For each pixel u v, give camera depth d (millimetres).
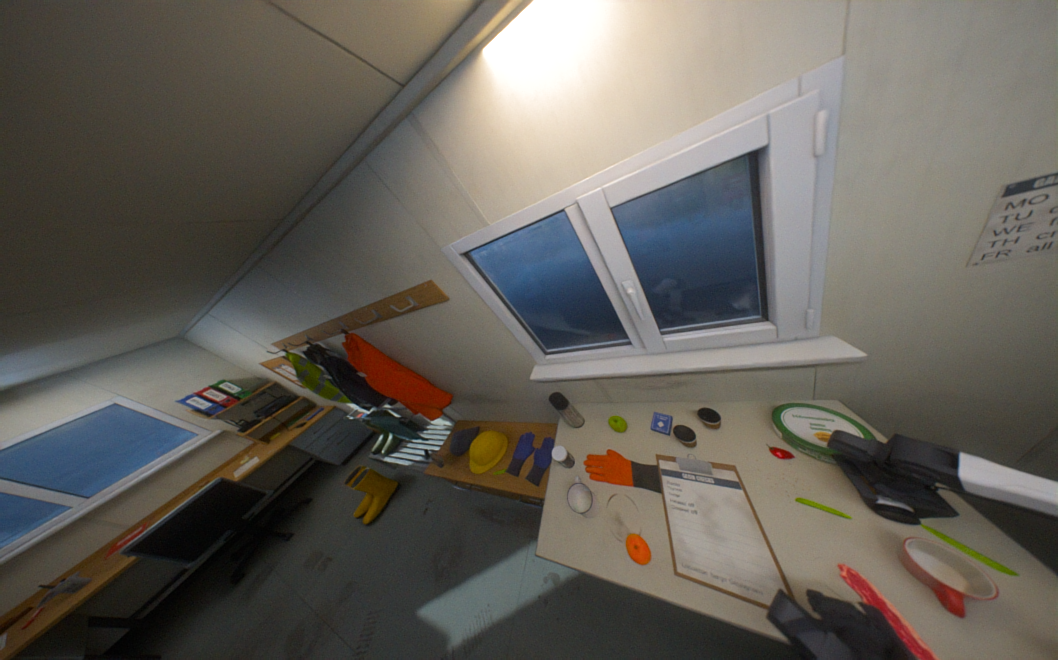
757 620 445
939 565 424
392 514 1603
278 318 1327
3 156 305
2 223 393
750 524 558
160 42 262
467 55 414
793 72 342
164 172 423
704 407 786
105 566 1373
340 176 620
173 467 1816
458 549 1253
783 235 457
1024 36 284
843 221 440
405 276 837
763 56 339
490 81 430
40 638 1189
